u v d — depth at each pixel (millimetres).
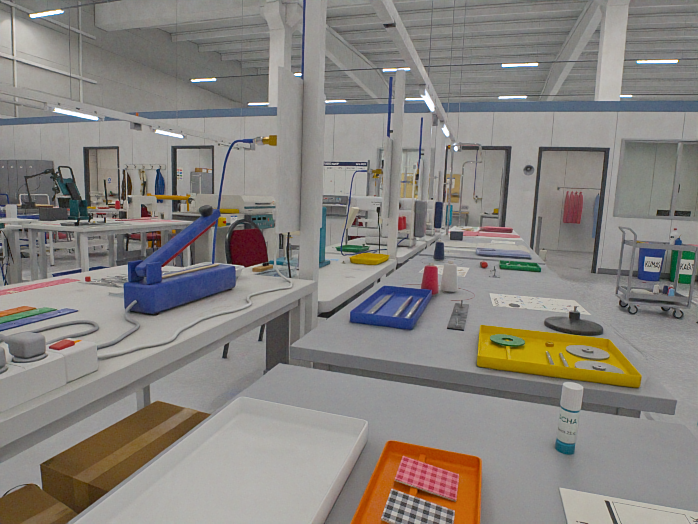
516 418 671
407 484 484
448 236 4363
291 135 1272
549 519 451
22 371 507
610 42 10268
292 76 1246
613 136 7165
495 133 7711
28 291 1063
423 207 3259
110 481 957
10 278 4134
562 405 575
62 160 10752
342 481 486
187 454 530
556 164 10932
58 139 10708
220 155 9396
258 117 9019
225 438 579
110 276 1285
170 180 9859
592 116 7220
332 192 8626
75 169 10660
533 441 605
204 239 5672
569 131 7354
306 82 1315
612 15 10179
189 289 1000
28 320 821
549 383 812
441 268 2176
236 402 634
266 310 1051
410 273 1993
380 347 977
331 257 2573
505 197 7789
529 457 566
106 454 1057
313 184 1350
